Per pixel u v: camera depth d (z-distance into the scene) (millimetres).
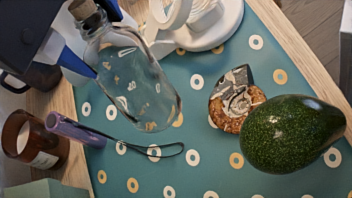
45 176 375
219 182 264
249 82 296
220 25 370
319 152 182
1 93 478
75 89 456
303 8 1308
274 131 185
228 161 274
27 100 505
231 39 367
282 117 189
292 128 181
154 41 379
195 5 402
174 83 371
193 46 374
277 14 351
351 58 360
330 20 1192
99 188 323
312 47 1174
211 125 311
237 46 356
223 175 267
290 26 332
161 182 294
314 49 1163
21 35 102
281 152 178
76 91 452
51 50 124
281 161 178
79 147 381
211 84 343
